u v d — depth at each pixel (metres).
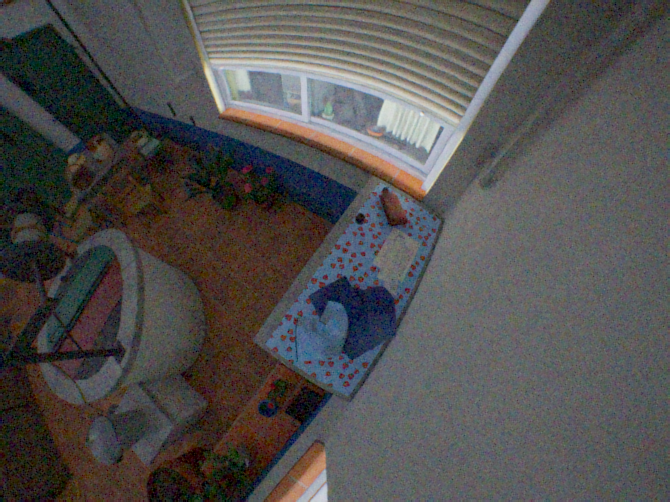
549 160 0.240
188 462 0.859
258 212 1.979
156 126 2.338
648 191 0.077
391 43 0.466
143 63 1.036
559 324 0.134
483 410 0.167
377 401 0.466
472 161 0.662
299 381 1.076
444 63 0.435
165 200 2.028
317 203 1.796
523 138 0.326
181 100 1.352
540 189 0.253
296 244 1.872
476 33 0.305
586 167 0.153
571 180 0.178
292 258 1.824
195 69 0.907
